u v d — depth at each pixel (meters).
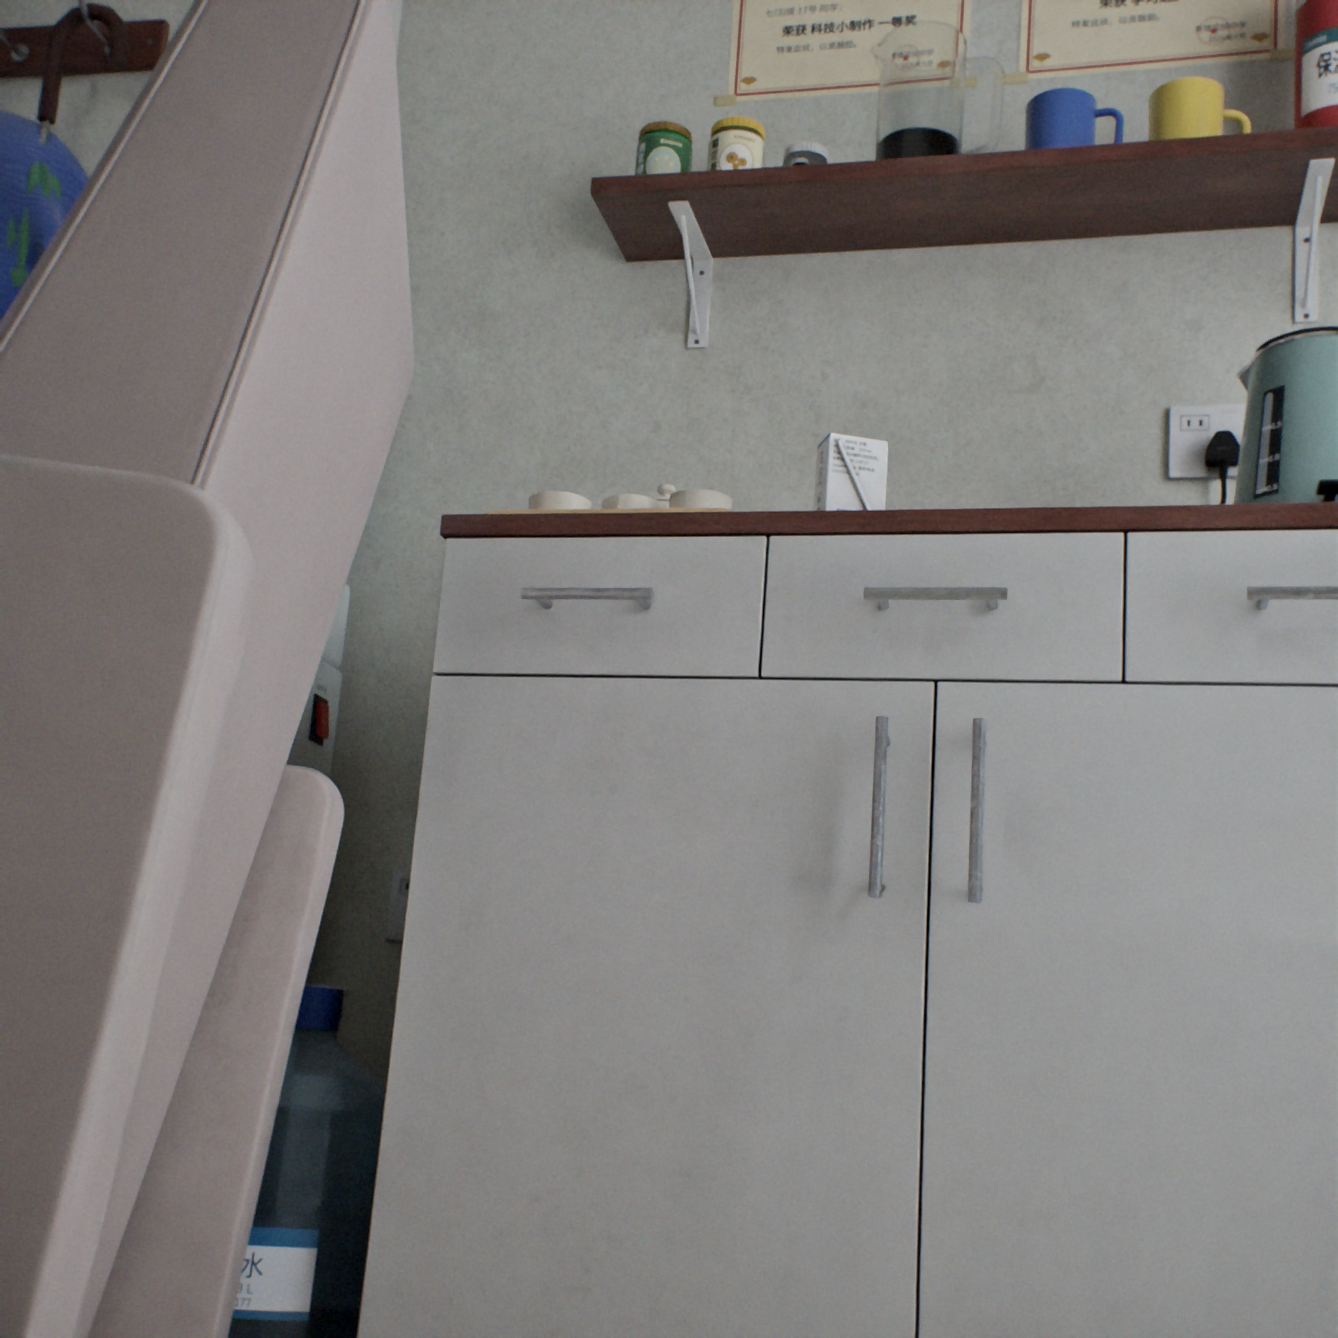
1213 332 2.068
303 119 1.002
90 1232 0.809
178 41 1.003
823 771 1.592
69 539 0.813
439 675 1.714
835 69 2.262
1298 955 1.466
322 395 1.186
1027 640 1.580
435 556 2.225
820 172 2.043
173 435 0.952
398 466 2.268
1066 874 1.523
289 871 1.509
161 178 0.984
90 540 0.814
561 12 2.377
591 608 1.683
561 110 2.341
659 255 2.239
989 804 1.552
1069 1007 1.496
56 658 0.800
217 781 1.211
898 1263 1.478
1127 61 2.174
